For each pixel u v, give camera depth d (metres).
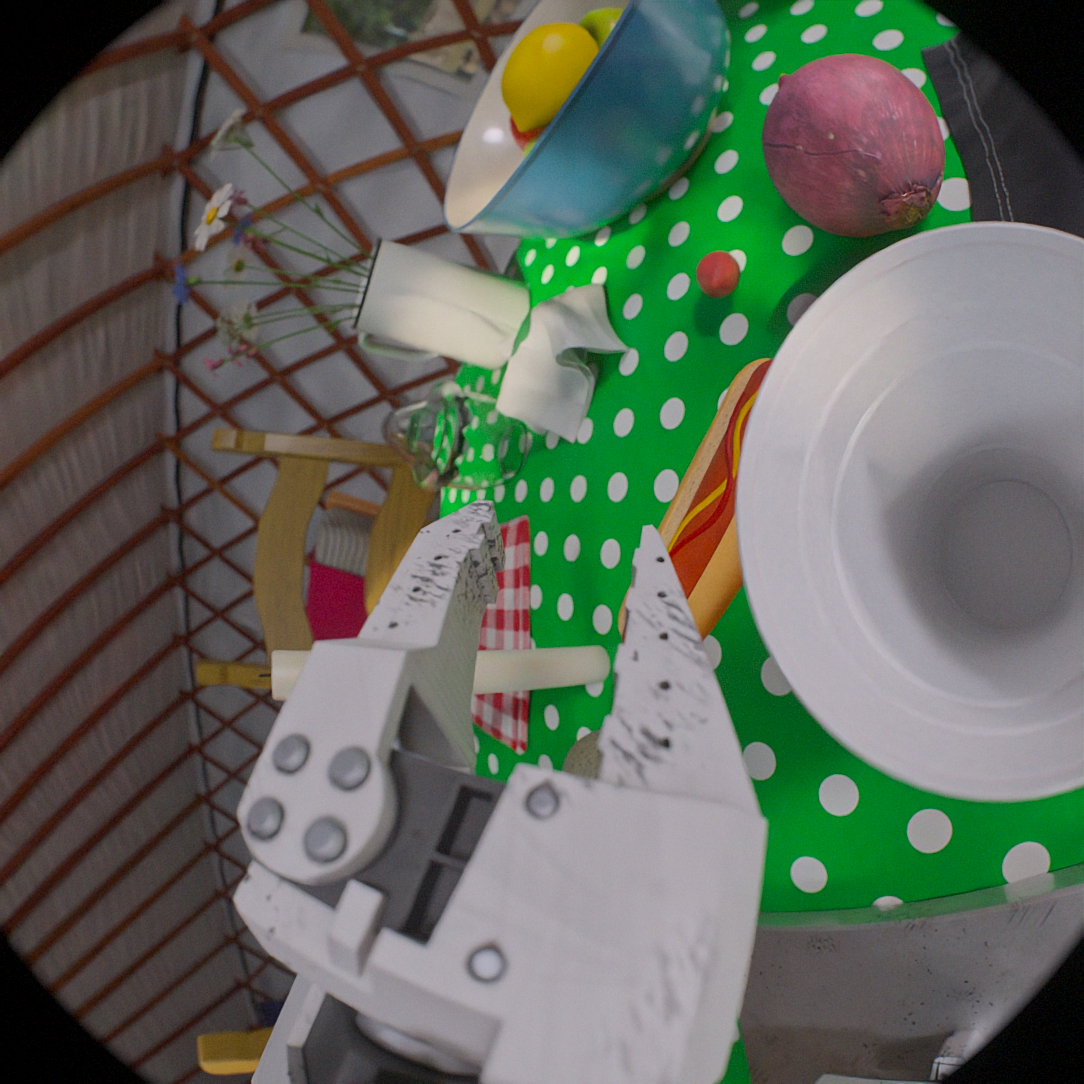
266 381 1.639
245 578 2.212
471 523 0.107
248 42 0.581
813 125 0.090
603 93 0.134
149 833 1.758
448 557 0.097
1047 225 0.062
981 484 0.105
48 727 1.122
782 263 0.173
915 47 0.085
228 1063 0.194
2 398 0.669
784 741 0.163
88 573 1.330
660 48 0.121
